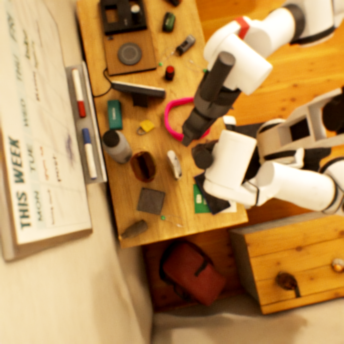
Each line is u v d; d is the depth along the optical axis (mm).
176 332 1350
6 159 339
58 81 627
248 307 1465
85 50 1025
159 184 965
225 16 1982
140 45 1014
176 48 1004
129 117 994
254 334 1176
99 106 998
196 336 1267
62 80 662
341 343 988
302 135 1067
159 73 1018
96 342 560
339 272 1314
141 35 1019
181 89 1012
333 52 1962
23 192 363
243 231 1533
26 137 406
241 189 528
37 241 375
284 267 1327
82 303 527
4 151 338
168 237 943
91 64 1018
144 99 951
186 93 1010
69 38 894
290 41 601
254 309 1425
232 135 481
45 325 374
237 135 478
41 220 399
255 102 1903
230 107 591
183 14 1050
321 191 515
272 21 548
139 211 952
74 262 530
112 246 897
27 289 348
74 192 578
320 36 602
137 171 914
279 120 1193
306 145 994
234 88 526
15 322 310
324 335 1060
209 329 1309
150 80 1014
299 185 511
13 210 331
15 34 442
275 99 1909
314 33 602
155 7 1052
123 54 1000
